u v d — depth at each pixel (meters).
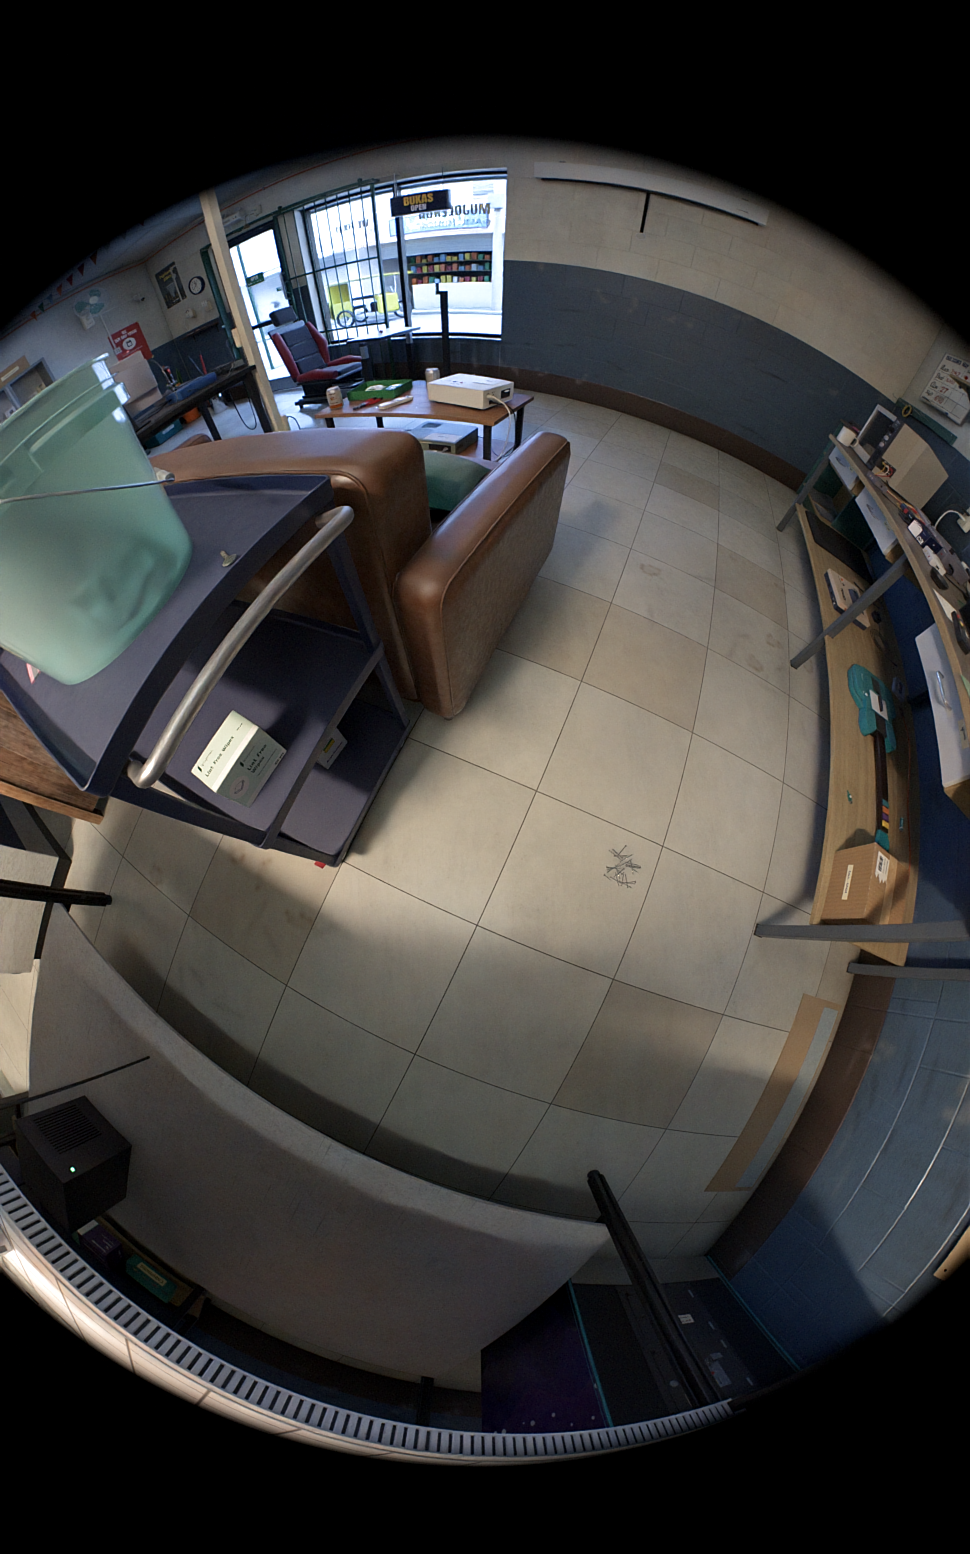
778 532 1.482
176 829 1.016
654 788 1.058
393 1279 0.462
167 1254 0.373
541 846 1.014
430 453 0.725
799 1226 0.396
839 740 0.853
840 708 0.884
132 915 0.936
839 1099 0.639
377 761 0.961
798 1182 0.543
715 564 1.340
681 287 0.668
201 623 0.279
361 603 0.527
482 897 0.979
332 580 0.586
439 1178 0.753
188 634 0.271
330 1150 0.593
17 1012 0.761
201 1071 0.627
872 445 0.610
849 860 0.694
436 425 1.313
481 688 1.137
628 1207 0.701
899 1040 0.552
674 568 1.314
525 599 1.237
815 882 0.976
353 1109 0.813
